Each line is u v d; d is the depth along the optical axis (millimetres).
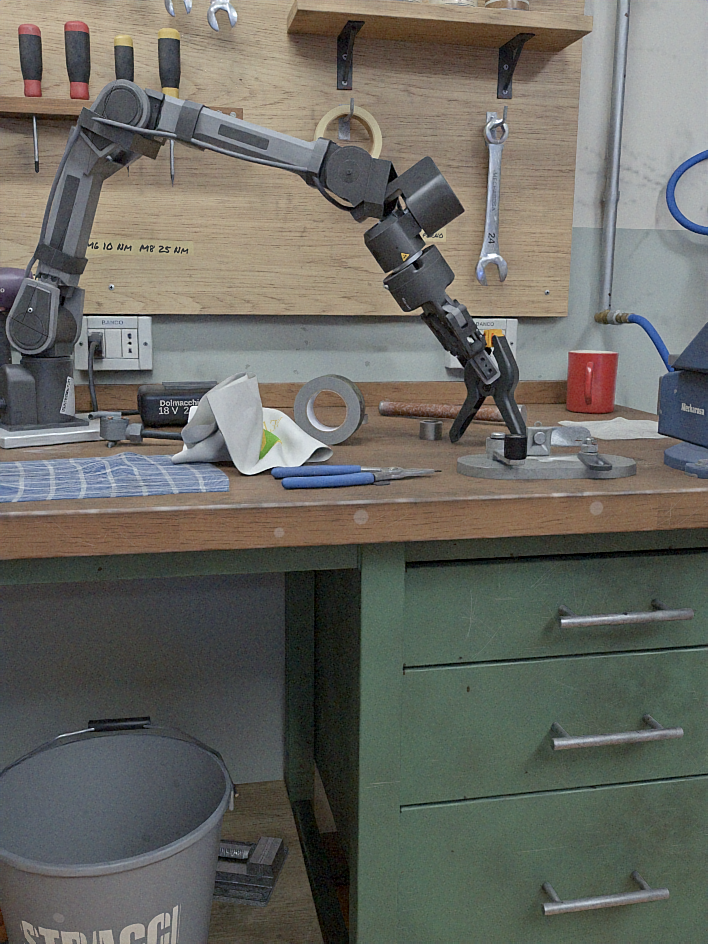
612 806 1032
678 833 1058
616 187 1507
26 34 1256
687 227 1529
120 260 1375
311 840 1433
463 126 1440
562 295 1527
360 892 953
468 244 1478
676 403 1042
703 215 1581
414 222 1028
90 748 1188
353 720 947
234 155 1033
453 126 1437
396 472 908
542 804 1013
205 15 1334
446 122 1434
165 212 1375
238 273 1414
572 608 973
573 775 1014
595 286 1566
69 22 1265
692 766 1044
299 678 1504
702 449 982
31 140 1319
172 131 1051
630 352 1603
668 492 882
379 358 1514
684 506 889
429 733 968
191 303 1408
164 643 1533
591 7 1474
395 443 1135
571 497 862
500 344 1081
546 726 995
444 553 934
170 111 1047
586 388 1399
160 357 1442
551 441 994
